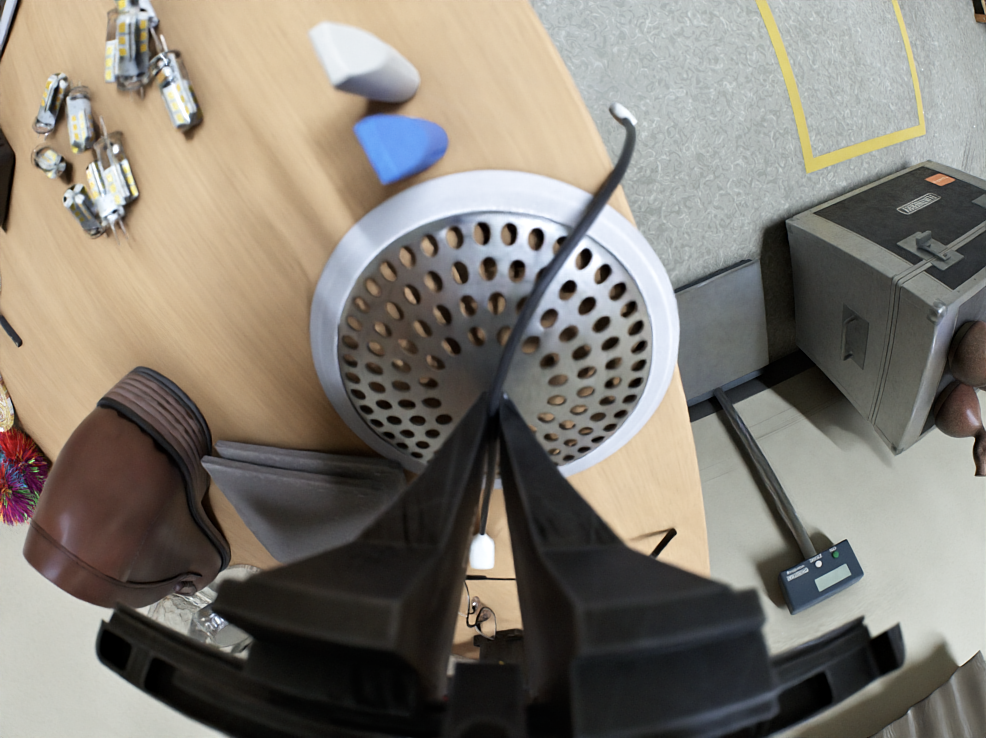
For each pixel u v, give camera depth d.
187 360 0.126
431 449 0.137
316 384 0.131
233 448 0.147
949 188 0.428
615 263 0.099
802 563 0.605
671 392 0.130
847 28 0.447
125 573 0.090
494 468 0.119
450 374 0.112
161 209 0.089
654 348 0.115
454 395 0.116
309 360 0.125
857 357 0.646
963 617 0.245
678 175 0.812
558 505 0.068
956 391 0.389
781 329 1.055
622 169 0.086
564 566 0.051
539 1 0.584
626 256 0.098
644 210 0.875
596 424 0.129
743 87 0.648
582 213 0.092
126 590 0.091
